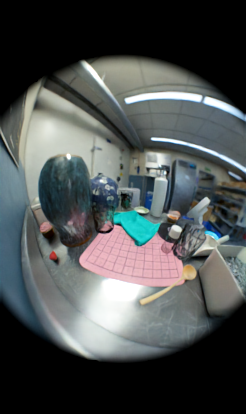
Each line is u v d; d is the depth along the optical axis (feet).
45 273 0.207
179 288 0.242
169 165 5.618
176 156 6.325
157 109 1.568
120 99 1.206
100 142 3.506
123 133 5.087
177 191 5.978
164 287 0.290
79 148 2.693
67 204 0.438
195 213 0.710
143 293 0.278
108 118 2.603
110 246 0.708
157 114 1.978
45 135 0.941
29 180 1.153
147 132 4.422
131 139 6.275
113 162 5.539
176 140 4.134
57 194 0.370
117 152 5.600
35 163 1.153
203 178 8.803
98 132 3.187
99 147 3.629
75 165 0.426
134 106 1.677
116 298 0.249
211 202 5.612
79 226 0.615
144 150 7.811
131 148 8.362
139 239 0.753
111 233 0.906
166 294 0.234
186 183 5.266
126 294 0.279
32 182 1.287
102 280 0.369
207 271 0.201
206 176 7.386
